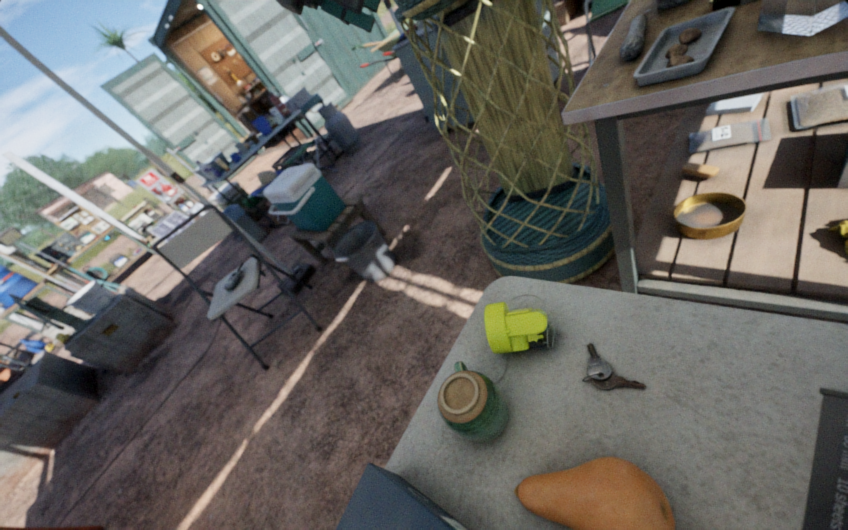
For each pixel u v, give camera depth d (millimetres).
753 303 820
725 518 257
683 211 1023
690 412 305
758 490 258
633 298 397
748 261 858
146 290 4625
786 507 247
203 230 1800
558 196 1347
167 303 3772
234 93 6924
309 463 1386
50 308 2626
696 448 288
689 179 1104
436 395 445
